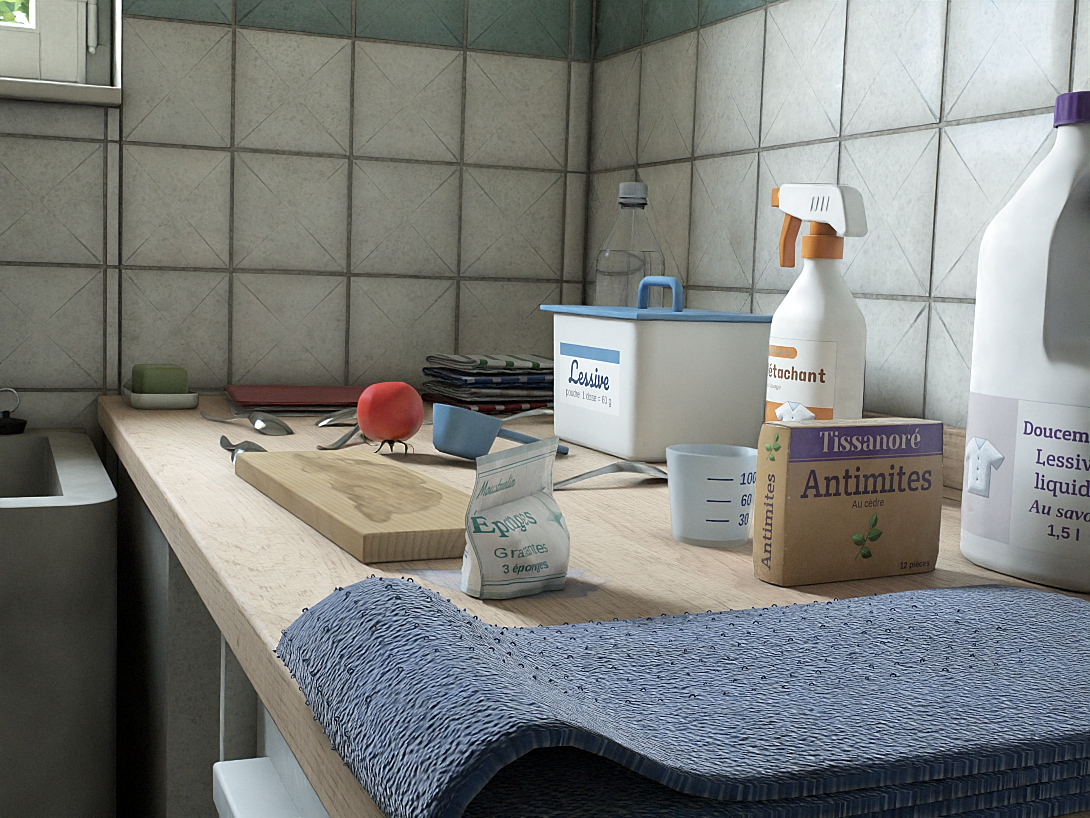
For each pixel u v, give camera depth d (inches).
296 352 68.24
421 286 70.33
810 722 17.49
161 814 48.26
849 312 42.39
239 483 40.37
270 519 34.87
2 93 60.86
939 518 31.18
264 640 24.00
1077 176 29.72
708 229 60.81
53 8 66.17
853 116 50.47
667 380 47.51
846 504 29.69
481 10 70.02
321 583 28.06
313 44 66.98
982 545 31.64
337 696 17.55
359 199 68.64
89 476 50.36
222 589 28.40
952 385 45.27
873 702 18.48
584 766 16.31
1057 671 20.37
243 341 67.19
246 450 43.63
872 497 30.06
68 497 45.82
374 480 37.22
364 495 34.86
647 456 47.66
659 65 65.27
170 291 65.60
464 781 13.76
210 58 65.19
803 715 17.77
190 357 66.28
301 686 19.08
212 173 65.78
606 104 70.99
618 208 69.64
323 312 68.54
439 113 69.75
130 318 65.02
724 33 59.39
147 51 64.08
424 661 16.81
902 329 47.77
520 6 70.80
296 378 68.37
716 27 60.05
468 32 69.90
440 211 70.31
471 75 70.19
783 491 28.95
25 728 44.67
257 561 29.92
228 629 27.67
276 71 66.44
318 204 67.89
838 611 24.01
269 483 37.84
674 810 15.02
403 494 35.22
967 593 25.50
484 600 27.10
